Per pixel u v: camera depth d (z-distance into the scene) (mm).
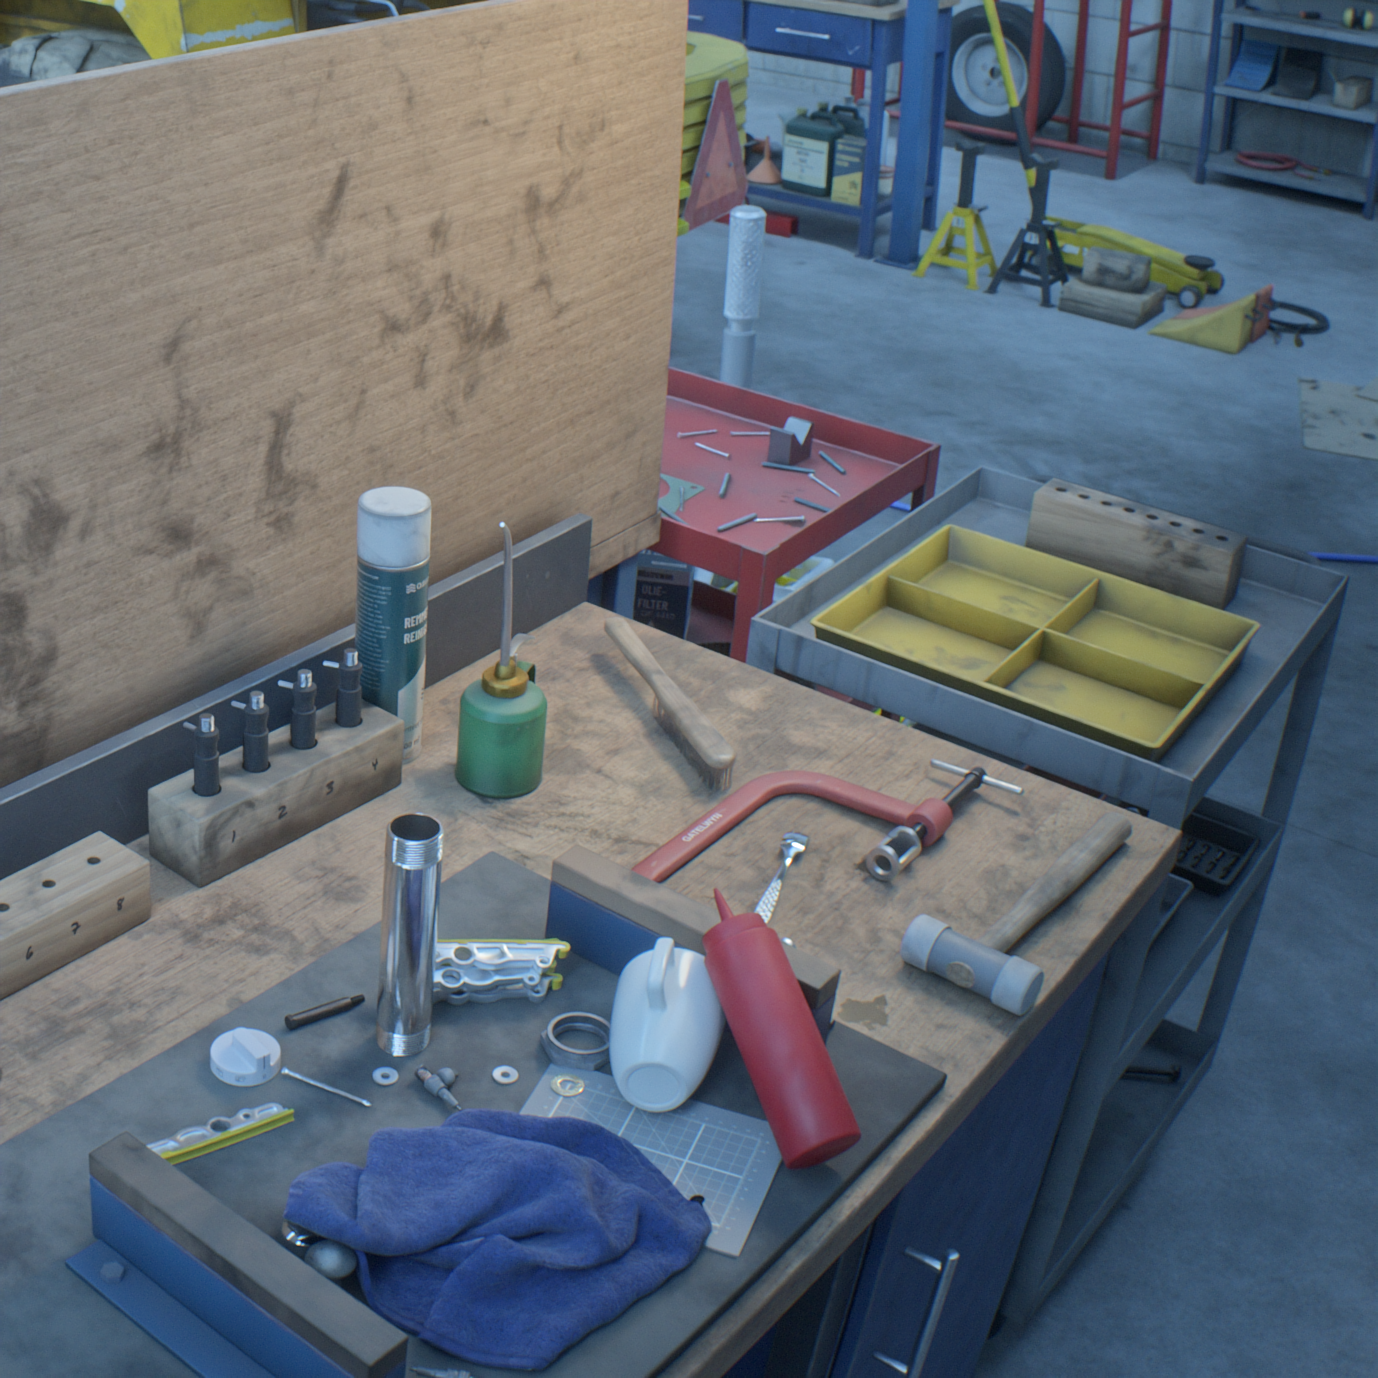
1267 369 4867
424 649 1646
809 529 2132
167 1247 1046
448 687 1797
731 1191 1108
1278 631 1840
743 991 1171
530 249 1807
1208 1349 1793
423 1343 1013
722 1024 1205
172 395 1529
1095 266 5360
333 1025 1307
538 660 1839
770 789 1566
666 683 1704
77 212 1418
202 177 1495
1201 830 2028
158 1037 1321
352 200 1618
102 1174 1083
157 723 1563
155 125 1449
